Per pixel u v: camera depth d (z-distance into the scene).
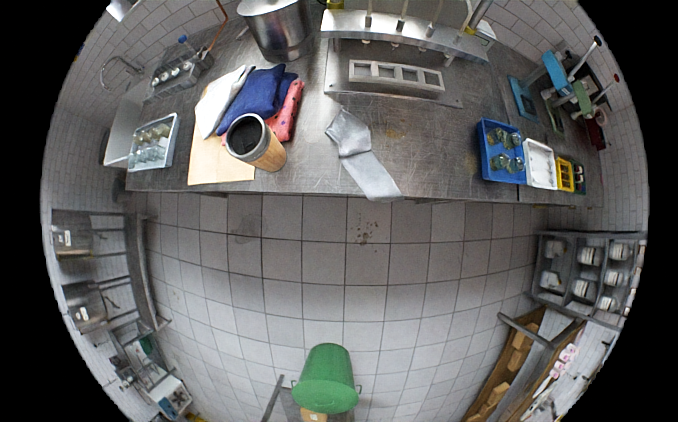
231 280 1.344
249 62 0.500
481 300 1.331
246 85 0.426
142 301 1.025
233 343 1.309
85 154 0.614
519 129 0.489
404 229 1.367
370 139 0.479
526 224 1.364
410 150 0.482
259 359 1.303
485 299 1.330
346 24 0.306
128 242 1.056
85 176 0.661
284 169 0.480
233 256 1.355
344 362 1.097
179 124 0.486
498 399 0.876
